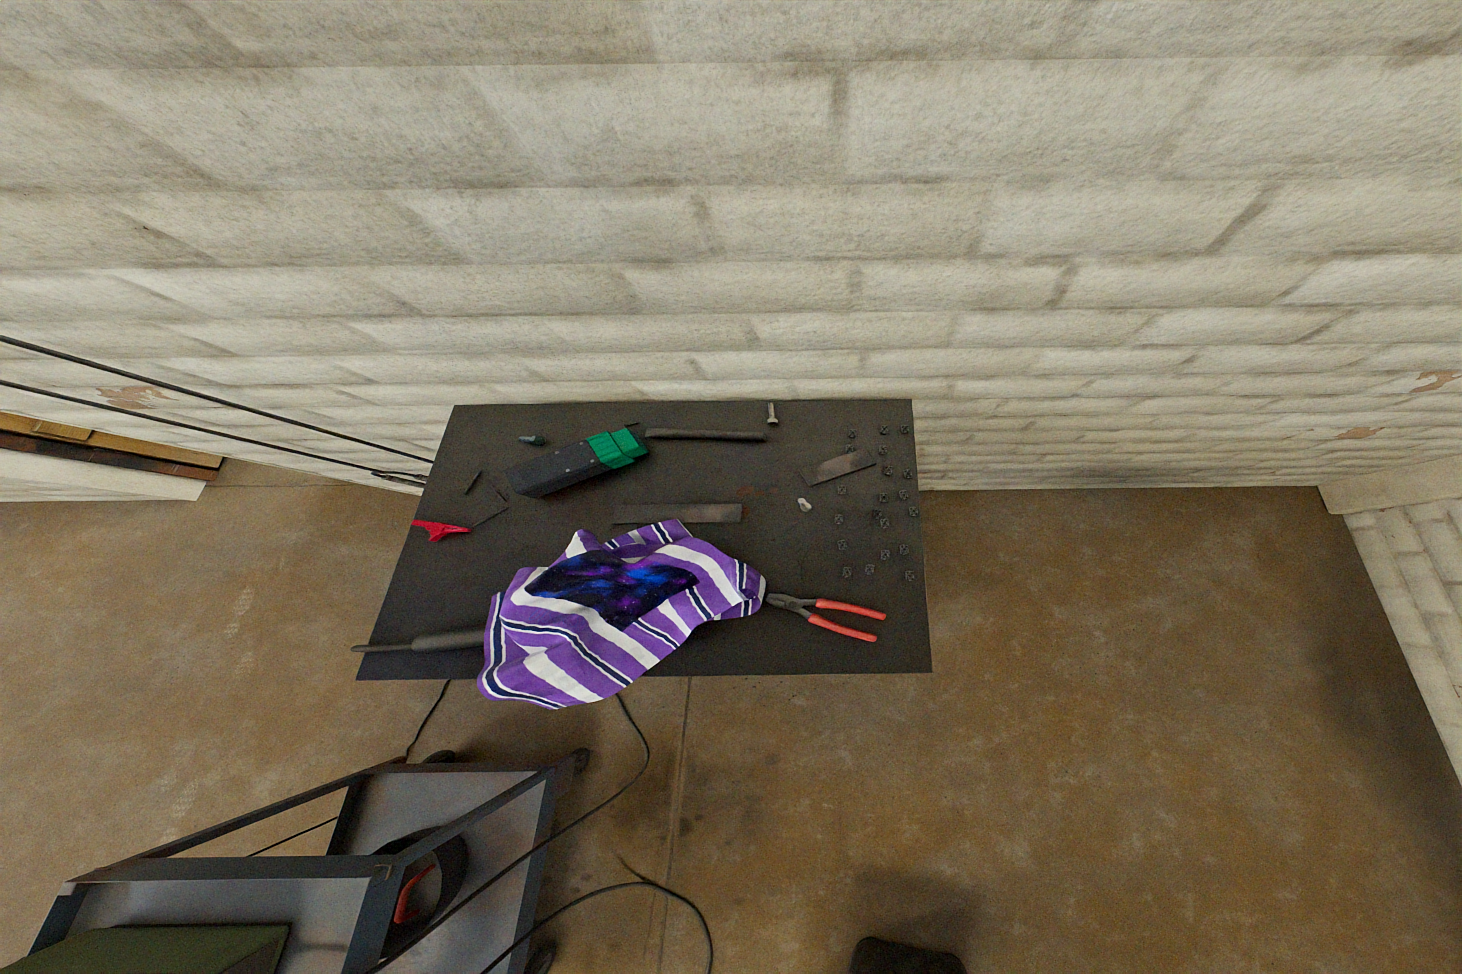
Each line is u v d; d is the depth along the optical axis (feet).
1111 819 3.828
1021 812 3.848
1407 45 0.861
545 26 0.809
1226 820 3.823
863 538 1.931
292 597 4.534
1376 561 4.499
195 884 2.193
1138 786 3.915
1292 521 4.798
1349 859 3.721
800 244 1.334
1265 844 3.760
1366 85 0.924
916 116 0.972
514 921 3.089
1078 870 3.699
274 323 1.709
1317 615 4.441
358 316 1.672
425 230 1.276
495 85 0.908
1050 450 3.452
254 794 3.912
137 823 3.837
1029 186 1.161
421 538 1.937
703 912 3.607
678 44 0.841
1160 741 4.042
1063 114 0.973
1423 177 1.150
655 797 3.896
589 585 1.697
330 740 4.064
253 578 4.606
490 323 1.724
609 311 1.657
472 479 2.022
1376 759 3.985
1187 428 3.024
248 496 4.939
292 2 0.770
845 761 3.991
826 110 0.962
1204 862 3.717
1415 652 4.199
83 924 2.138
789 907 3.617
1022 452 3.496
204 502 4.914
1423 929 3.555
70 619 4.461
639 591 1.818
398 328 1.736
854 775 3.952
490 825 3.291
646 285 1.503
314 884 2.191
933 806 3.866
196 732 4.090
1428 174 1.140
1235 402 2.568
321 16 0.790
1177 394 2.443
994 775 3.949
